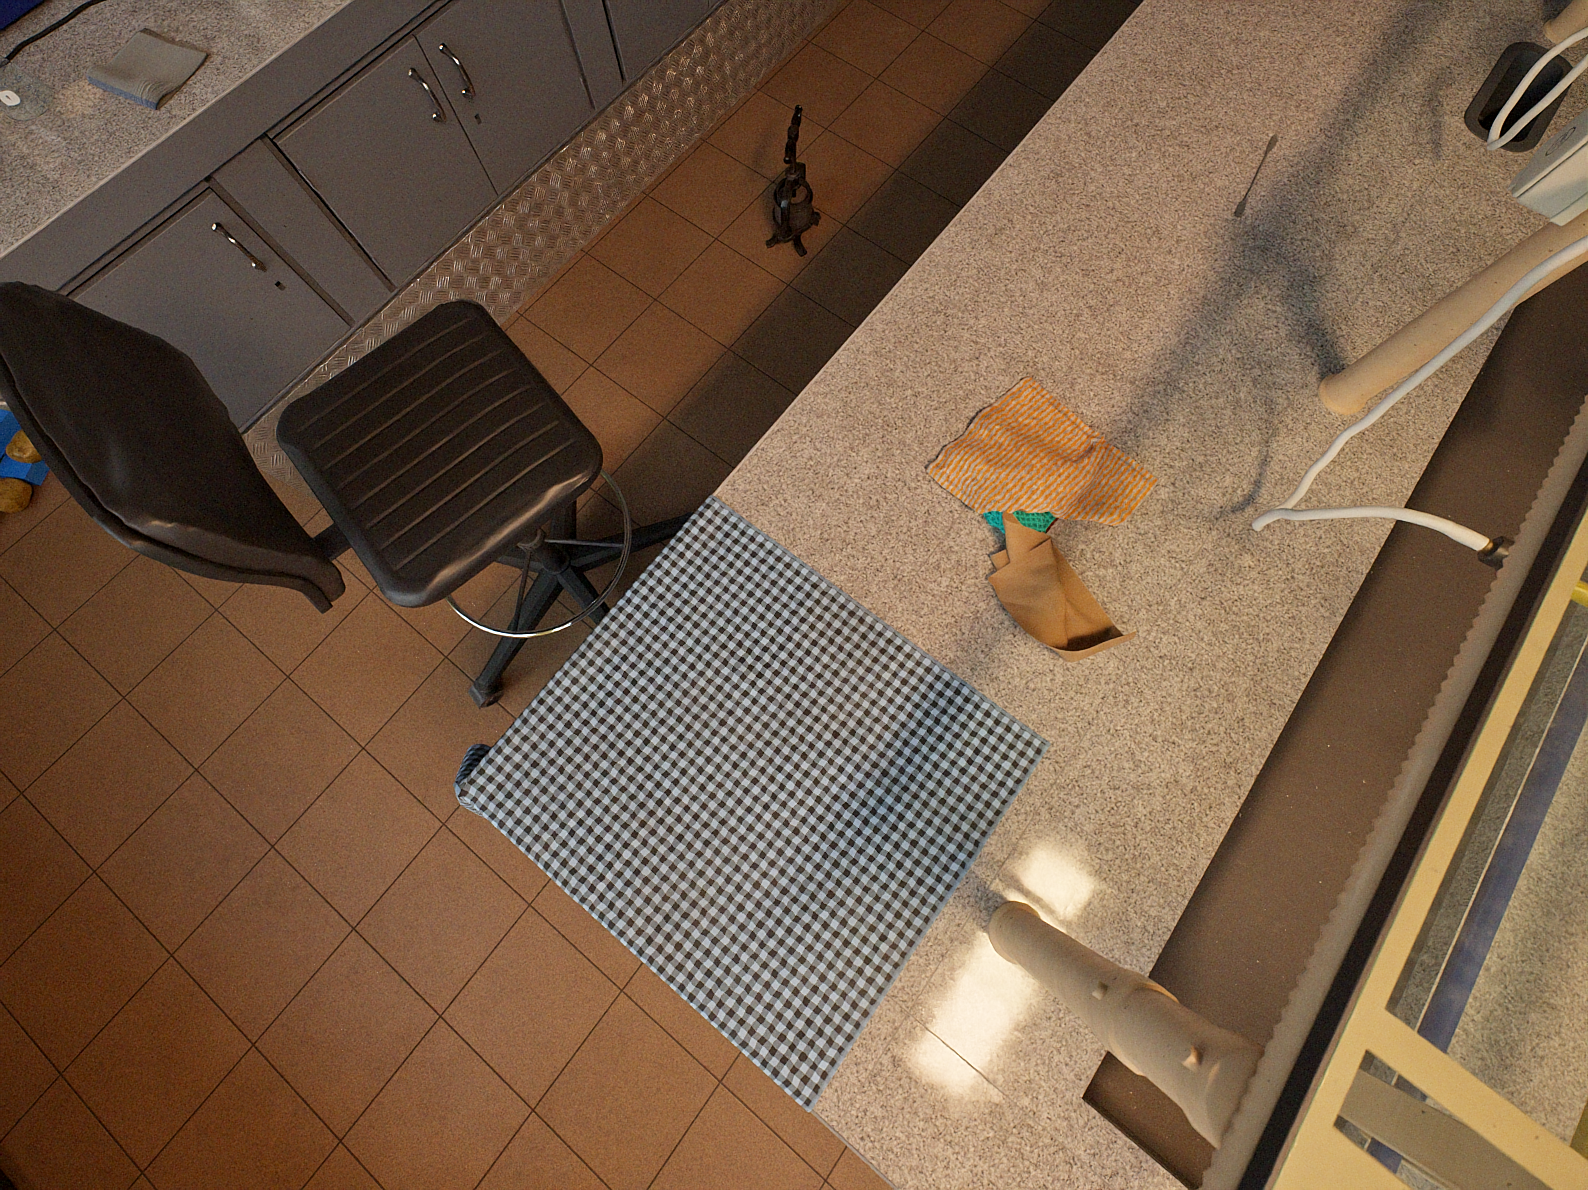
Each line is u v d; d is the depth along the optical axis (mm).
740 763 858
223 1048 1526
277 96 1251
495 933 1592
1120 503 952
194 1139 1477
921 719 874
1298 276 1073
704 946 797
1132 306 1057
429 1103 1494
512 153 1747
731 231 2181
